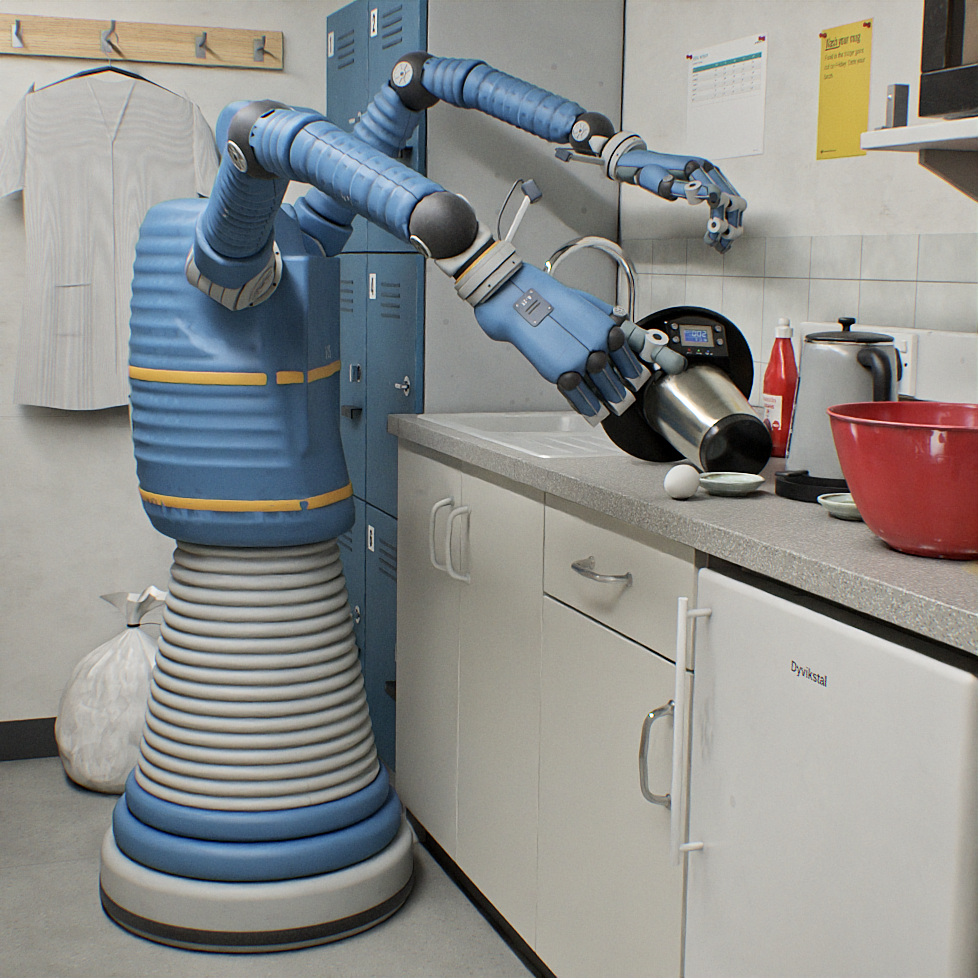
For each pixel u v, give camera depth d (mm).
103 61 3665
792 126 2662
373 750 3000
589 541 2289
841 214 2530
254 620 2797
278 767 2801
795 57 2646
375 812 2948
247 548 2800
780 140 2700
